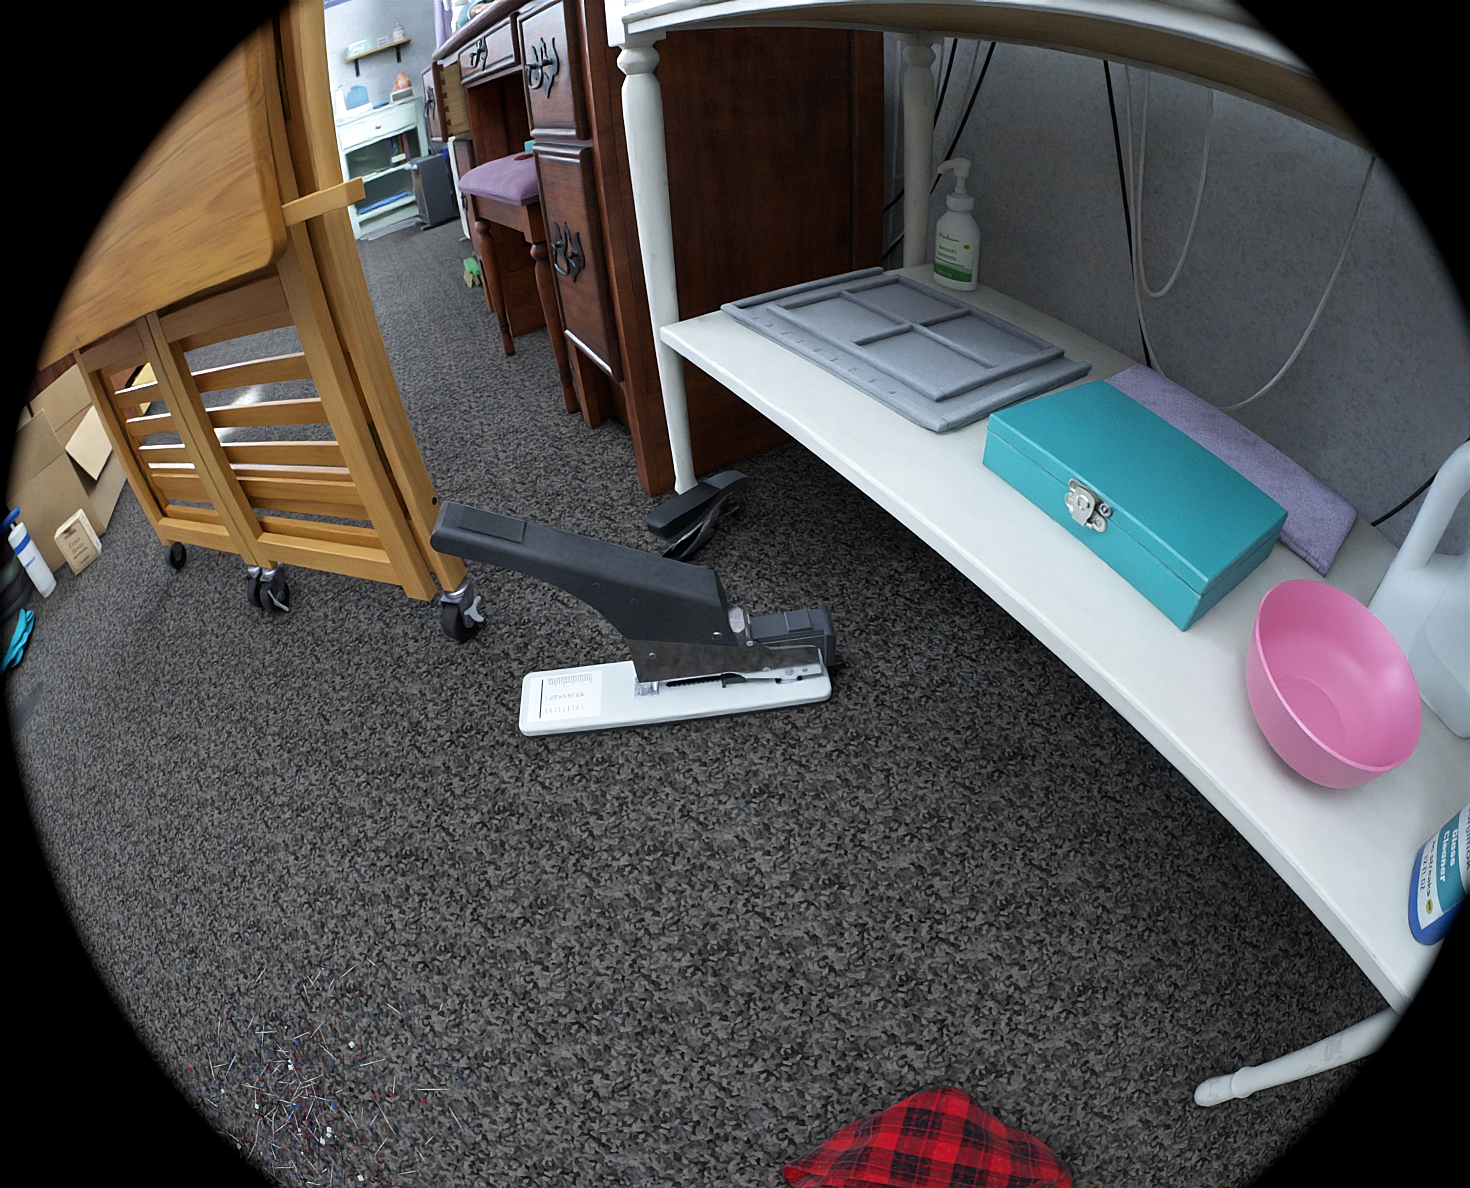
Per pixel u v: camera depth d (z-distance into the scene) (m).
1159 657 0.363
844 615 0.806
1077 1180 0.353
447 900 0.568
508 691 0.746
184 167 0.306
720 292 0.835
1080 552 0.428
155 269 0.382
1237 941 0.481
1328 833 0.265
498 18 0.684
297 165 0.395
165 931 0.488
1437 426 0.381
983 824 0.611
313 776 0.661
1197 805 0.594
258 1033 0.433
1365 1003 0.382
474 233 1.362
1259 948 0.469
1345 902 0.234
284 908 0.541
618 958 0.536
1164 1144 0.356
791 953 0.537
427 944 0.534
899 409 0.546
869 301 0.700
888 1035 0.478
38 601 0.934
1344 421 0.489
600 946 0.543
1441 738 0.285
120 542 1.049
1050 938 0.523
